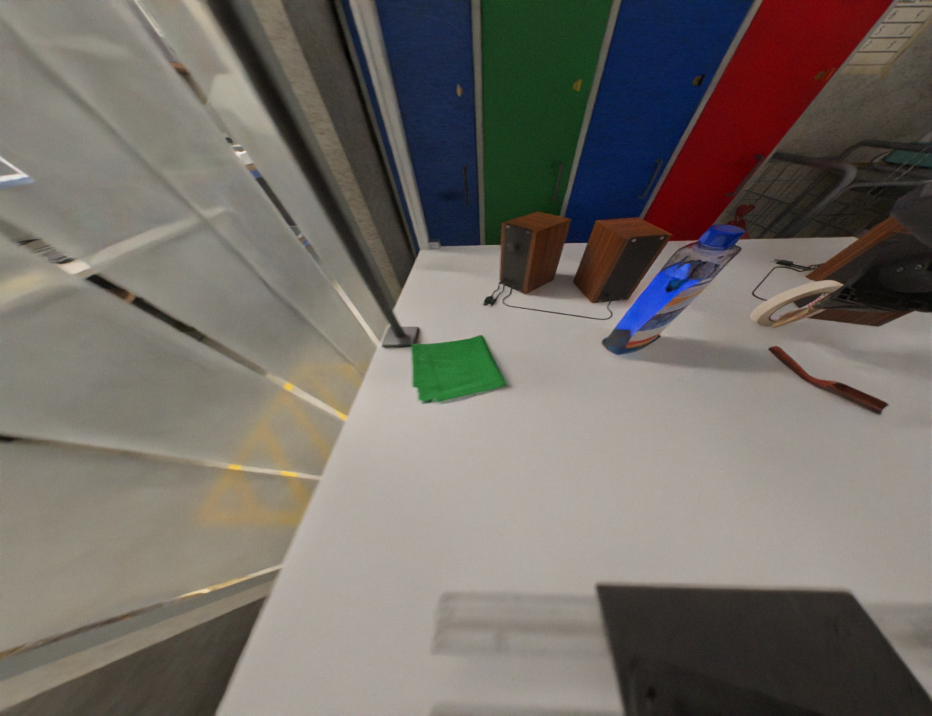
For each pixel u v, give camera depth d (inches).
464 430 13.15
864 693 6.34
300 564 9.47
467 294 22.53
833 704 6.24
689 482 11.07
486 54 23.48
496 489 11.10
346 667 7.69
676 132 28.54
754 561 9.14
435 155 30.36
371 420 13.74
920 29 30.55
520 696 7.22
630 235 16.02
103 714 8.09
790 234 31.67
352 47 23.09
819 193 47.19
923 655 6.87
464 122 27.71
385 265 34.92
